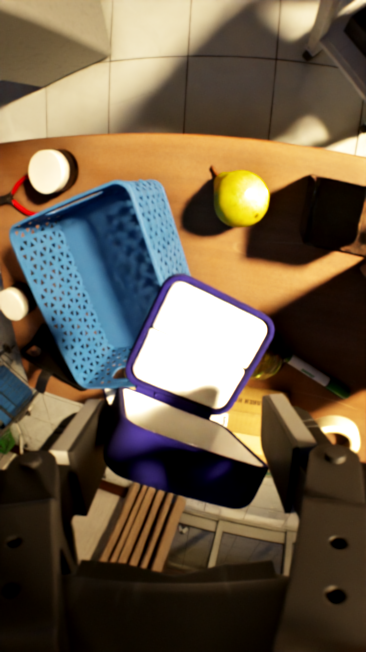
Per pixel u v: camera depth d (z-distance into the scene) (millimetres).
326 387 474
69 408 1940
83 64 920
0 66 726
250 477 87
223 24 787
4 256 550
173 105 967
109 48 884
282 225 395
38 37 641
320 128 879
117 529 1791
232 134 968
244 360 133
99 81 977
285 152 349
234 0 735
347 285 406
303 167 352
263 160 362
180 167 394
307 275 416
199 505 2103
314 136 897
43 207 477
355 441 499
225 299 125
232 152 367
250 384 532
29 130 1135
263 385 525
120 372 604
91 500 82
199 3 764
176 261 455
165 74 918
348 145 877
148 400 129
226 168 379
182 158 387
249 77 859
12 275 566
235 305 126
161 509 1949
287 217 388
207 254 443
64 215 467
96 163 420
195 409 136
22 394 1711
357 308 416
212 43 829
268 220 397
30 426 2228
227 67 859
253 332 129
